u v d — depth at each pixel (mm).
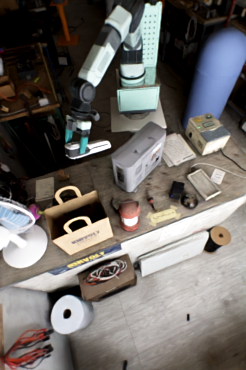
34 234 948
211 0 2519
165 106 2912
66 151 816
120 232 963
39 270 887
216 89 2042
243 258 1774
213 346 1465
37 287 1202
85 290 1207
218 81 1971
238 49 1769
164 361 1433
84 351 1481
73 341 1515
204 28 2411
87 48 3948
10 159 1577
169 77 3295
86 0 5373
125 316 1584
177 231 1322
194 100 2263
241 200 1264
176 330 1524
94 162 1197
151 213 1006
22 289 1094
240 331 1505
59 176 1133
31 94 1749
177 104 2924
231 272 1719
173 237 1439
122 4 658
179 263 1775
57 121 2541
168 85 3180
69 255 916
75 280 1432
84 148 811
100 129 2718
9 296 954
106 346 1491
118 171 972
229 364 1410
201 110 2287
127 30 696
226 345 1465
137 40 882
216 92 2069
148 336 1512
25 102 1525
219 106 2232
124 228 945
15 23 2286
